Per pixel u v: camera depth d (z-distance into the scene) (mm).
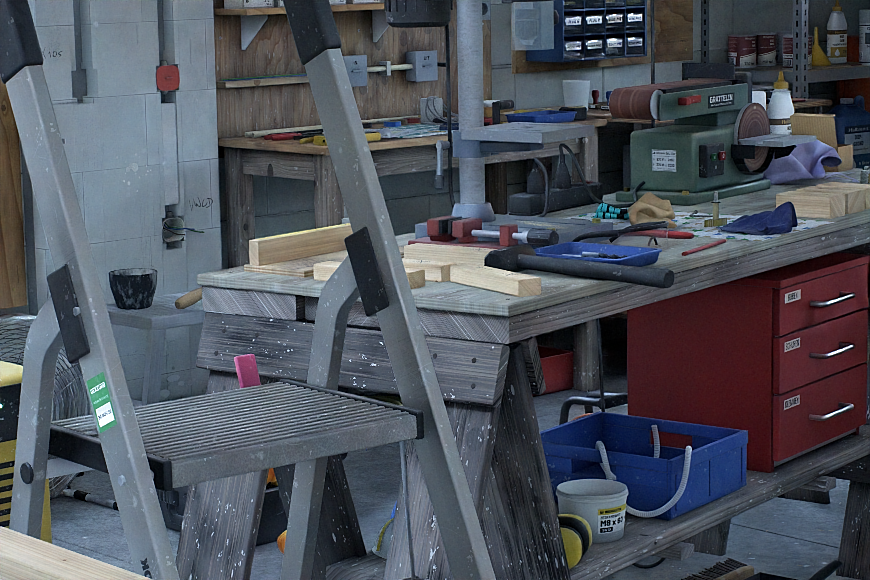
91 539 5219
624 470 4094
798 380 4440
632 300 3656
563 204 4526
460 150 4087
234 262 6331
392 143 6112
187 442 2458
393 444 6158
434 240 3970
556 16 4101
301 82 6460
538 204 4449
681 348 4494
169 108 6086
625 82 7560
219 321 3703
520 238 3874
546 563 3594
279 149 6087
